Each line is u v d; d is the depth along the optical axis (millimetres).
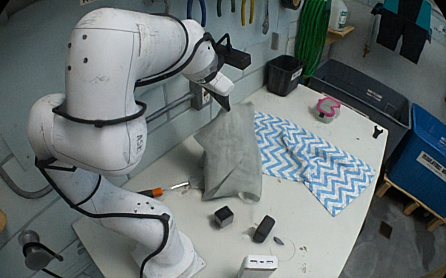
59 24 303
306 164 729
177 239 399
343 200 661
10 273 386
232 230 601
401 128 1243
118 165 187
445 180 1075
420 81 1373
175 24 247
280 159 785
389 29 1135
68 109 162
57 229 532
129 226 320
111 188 358
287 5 836
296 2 862
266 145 833
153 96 634
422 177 1252
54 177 249
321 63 1786
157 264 447
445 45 997
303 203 663
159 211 334
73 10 310
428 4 775
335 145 849
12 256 392
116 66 155
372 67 1688
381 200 1656
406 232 1392
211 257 543
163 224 329
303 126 925
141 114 197
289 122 932
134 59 171
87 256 695
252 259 402
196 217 627
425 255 1187
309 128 918
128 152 190
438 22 940
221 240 579
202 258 540
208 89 505
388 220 1504
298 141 852
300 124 934
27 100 322
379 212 1571
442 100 1261
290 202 666
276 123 924
